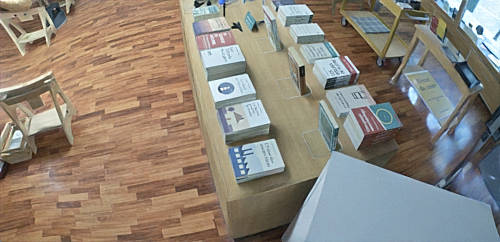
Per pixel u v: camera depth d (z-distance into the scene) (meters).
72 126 2.107
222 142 1.233
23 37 2.734
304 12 1.809
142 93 2.416
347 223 0.699
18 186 1.592
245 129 1.194
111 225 1.634
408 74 2.522
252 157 1.142
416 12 2.299
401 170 2.116
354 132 1.252
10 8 2.384
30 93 1.523
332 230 0.683
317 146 1.258
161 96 2.410
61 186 1.717
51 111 1.934
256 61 1.582
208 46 1.541
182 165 2.014
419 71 2.584
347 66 1.501
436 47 1.978
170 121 2.250
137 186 1.864
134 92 2.416
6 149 1.685
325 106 1.118
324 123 1.180
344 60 1.532
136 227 1.667
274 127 1.306
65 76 2.501
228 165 1.165
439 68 3.115
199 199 1.863
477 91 1.719
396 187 0.786
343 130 1.326
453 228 0.668
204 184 1.938
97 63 2.644
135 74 2.562
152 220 1.720
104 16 3.277
